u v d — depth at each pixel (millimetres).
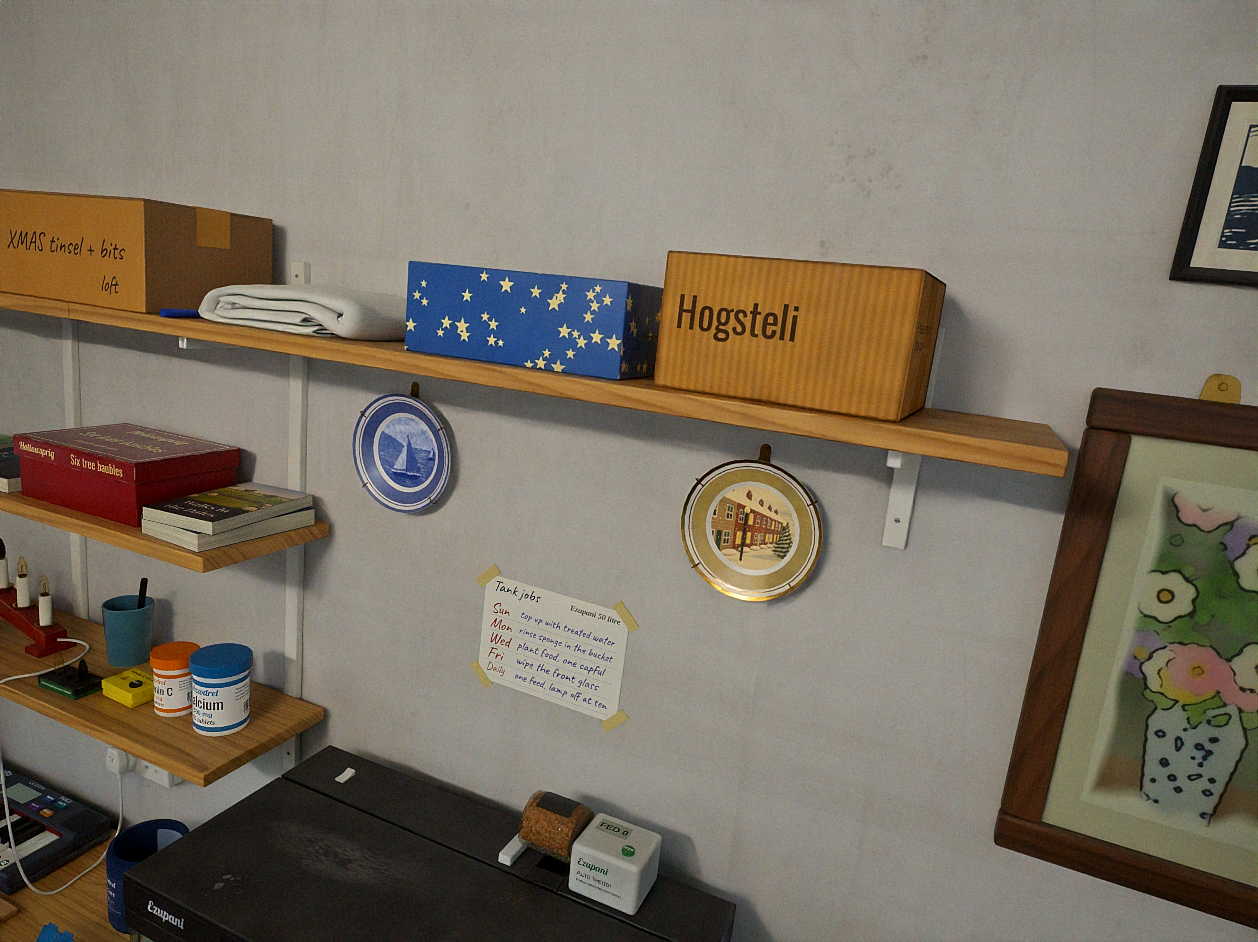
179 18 1141
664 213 899
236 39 1106
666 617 974
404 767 1183
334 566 1179
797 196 839
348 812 1012
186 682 1144
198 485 1121
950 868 880
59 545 1438
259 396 1188
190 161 1174
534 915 877
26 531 1471
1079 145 733
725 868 993
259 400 1190
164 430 1282
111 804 1492
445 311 801
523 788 1100
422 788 1076
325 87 1058
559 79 926
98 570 1404
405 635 1144
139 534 1024
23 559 1488
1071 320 757
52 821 1404
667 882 949
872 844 912
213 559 980
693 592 954
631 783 1029
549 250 963
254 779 1321
